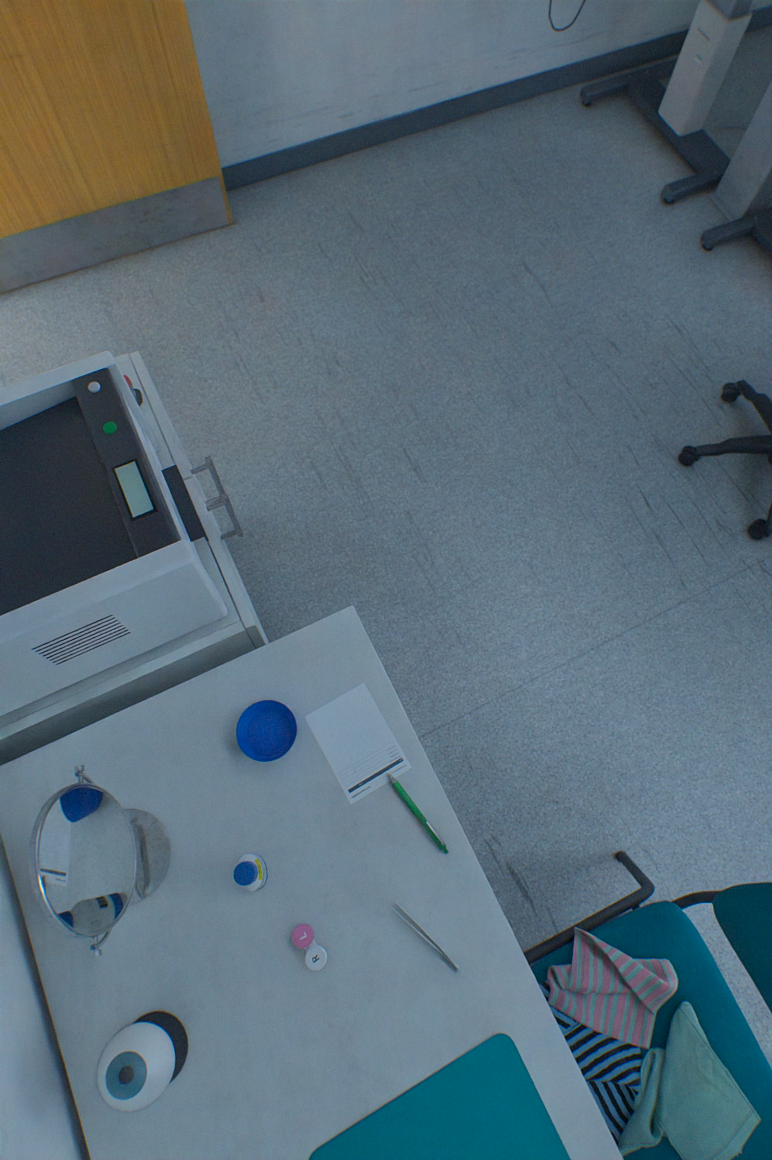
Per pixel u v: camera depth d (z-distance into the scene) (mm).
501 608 1949
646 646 1924
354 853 1027
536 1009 960
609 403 2218
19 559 977
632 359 2287
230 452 2099
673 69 2766
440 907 1004
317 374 2215
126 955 966
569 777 1786
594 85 2702
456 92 2581
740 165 2425
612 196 2562
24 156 1946
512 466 2118
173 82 1944
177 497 1158
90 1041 927
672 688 1883
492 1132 904
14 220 2090
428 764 1078
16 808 1031
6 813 1028
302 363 2229
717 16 2266
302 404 2171
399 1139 897
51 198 2080
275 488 2060
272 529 2011
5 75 1759
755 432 2200
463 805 1751
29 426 1048
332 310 2312
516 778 1781
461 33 2389
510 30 2463
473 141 2641
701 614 1965
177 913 988
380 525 2029
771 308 2394
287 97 2305
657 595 1981
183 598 1020
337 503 2050
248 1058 927
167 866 1006
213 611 1111
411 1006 956
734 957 1645
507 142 2647
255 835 1031
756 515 2090
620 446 2160
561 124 2698
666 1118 1110
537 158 2621
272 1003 952
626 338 2318
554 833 1734
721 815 1765
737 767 1811
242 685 1112
